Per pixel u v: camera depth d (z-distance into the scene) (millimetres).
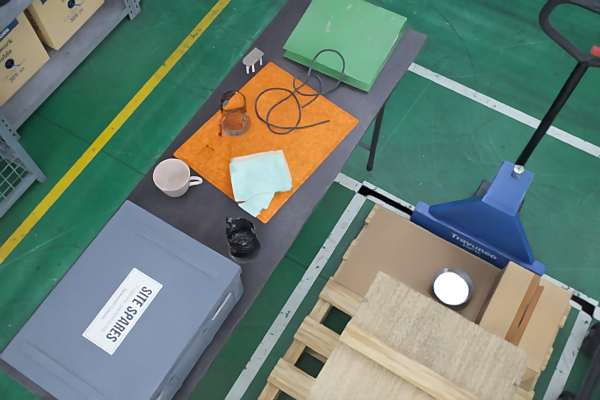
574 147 2774
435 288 2332
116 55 3035
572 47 1732
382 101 1977
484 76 2955
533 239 2577
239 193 1799
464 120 2844
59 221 2636
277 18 2137
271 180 1819
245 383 2327
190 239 1572
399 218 2477
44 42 2927
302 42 2027
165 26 3115
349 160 2756
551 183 2693
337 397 1792
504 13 3130
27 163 2562
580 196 2664
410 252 2411
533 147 2149
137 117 2870
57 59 2901
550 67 2975
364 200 2665
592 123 2830
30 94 2813
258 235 1773
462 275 2343
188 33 3093
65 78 2902
